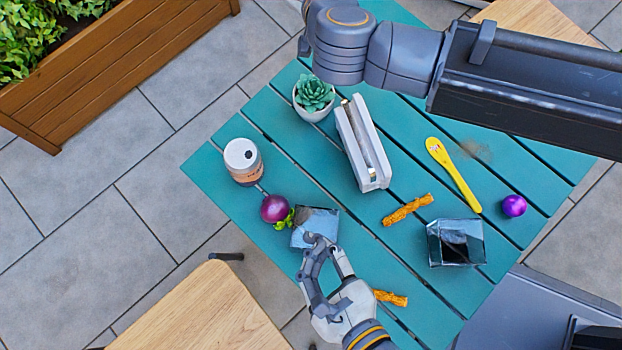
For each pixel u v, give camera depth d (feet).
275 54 5.770
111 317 4.910
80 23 4.613
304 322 4.850
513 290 4.069
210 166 2.887
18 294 5.001
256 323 3.439
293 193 2.825
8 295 5.001
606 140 1.282
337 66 1.466
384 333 1.780
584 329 3.883
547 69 1.266
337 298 1.883
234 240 5.115
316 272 2.116
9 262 5.103
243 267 5.028
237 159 2.512
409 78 1.389
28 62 4.497
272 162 2.885
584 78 1.242
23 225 5.219
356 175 2.717
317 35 1.458
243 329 3.429
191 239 5.129
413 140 2.905
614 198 5.150
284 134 2.937
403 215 2.727
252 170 2.534
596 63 1.142
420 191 2.810
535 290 4.065
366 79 1.498
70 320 4.911
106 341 4.842
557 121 1.282
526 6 4.167
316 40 1.474
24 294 5.000
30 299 4.983
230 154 2.521
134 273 5.037
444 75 1.307
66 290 5.002
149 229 5.172
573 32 4.080
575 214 5.109
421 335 2.574
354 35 1.387
